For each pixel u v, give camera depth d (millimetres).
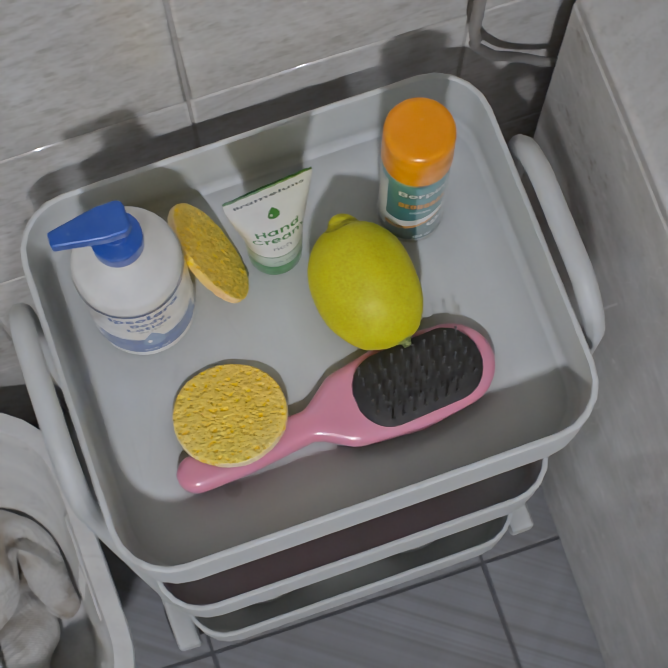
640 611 1546
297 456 1205
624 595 1596
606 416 1432
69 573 1858
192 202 1251
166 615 1809
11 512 1845
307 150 1254
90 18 1015
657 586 1443
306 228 1245
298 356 1222
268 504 1197
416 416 1190
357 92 1271
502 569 1861
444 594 1855
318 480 1201
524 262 1236
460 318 1229
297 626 1848
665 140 1080
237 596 1394
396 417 1189
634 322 1240
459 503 1483
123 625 1601
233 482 1201
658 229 1102
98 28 1031
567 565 1862
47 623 1805
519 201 1189
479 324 1227
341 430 1191
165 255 1102
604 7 1102
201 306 1232
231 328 1228
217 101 1201
